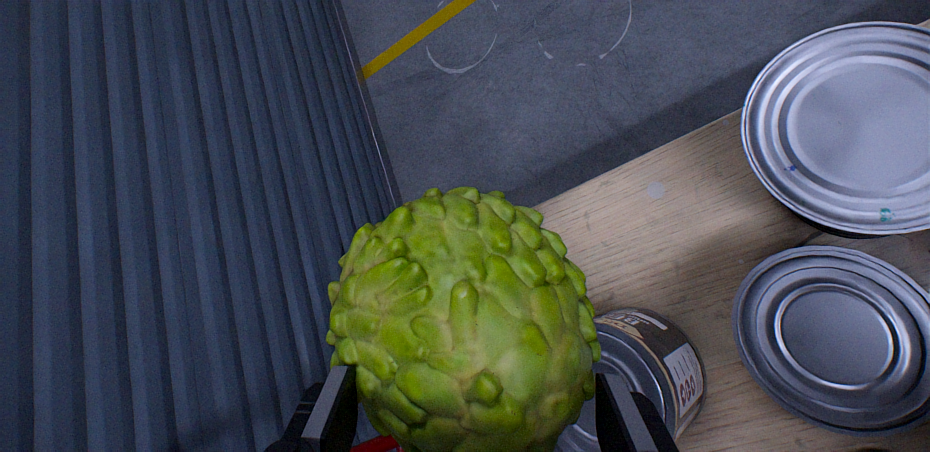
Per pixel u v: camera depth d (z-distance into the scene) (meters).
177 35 1.393
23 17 1.106
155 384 0.960
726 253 0.456
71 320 0.909
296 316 1.257
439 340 0.158
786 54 0.285
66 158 1.034
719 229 0.462
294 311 1.261
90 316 0.935
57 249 0.944
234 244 1.219
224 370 1.060
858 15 1.149
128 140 1.151
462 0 1.758
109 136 1.128
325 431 0.144
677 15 1.362
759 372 0.338
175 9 1.433
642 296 0.488
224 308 1.124
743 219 0.453
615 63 1.432
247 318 1.154
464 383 0.150
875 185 0.255
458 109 1.695
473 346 0.153
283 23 1.766
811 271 0.331
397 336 0.167
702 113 1.291
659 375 0.365
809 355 0.324
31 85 1.054
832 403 0.315
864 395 0.308
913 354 0.300
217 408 1.020
